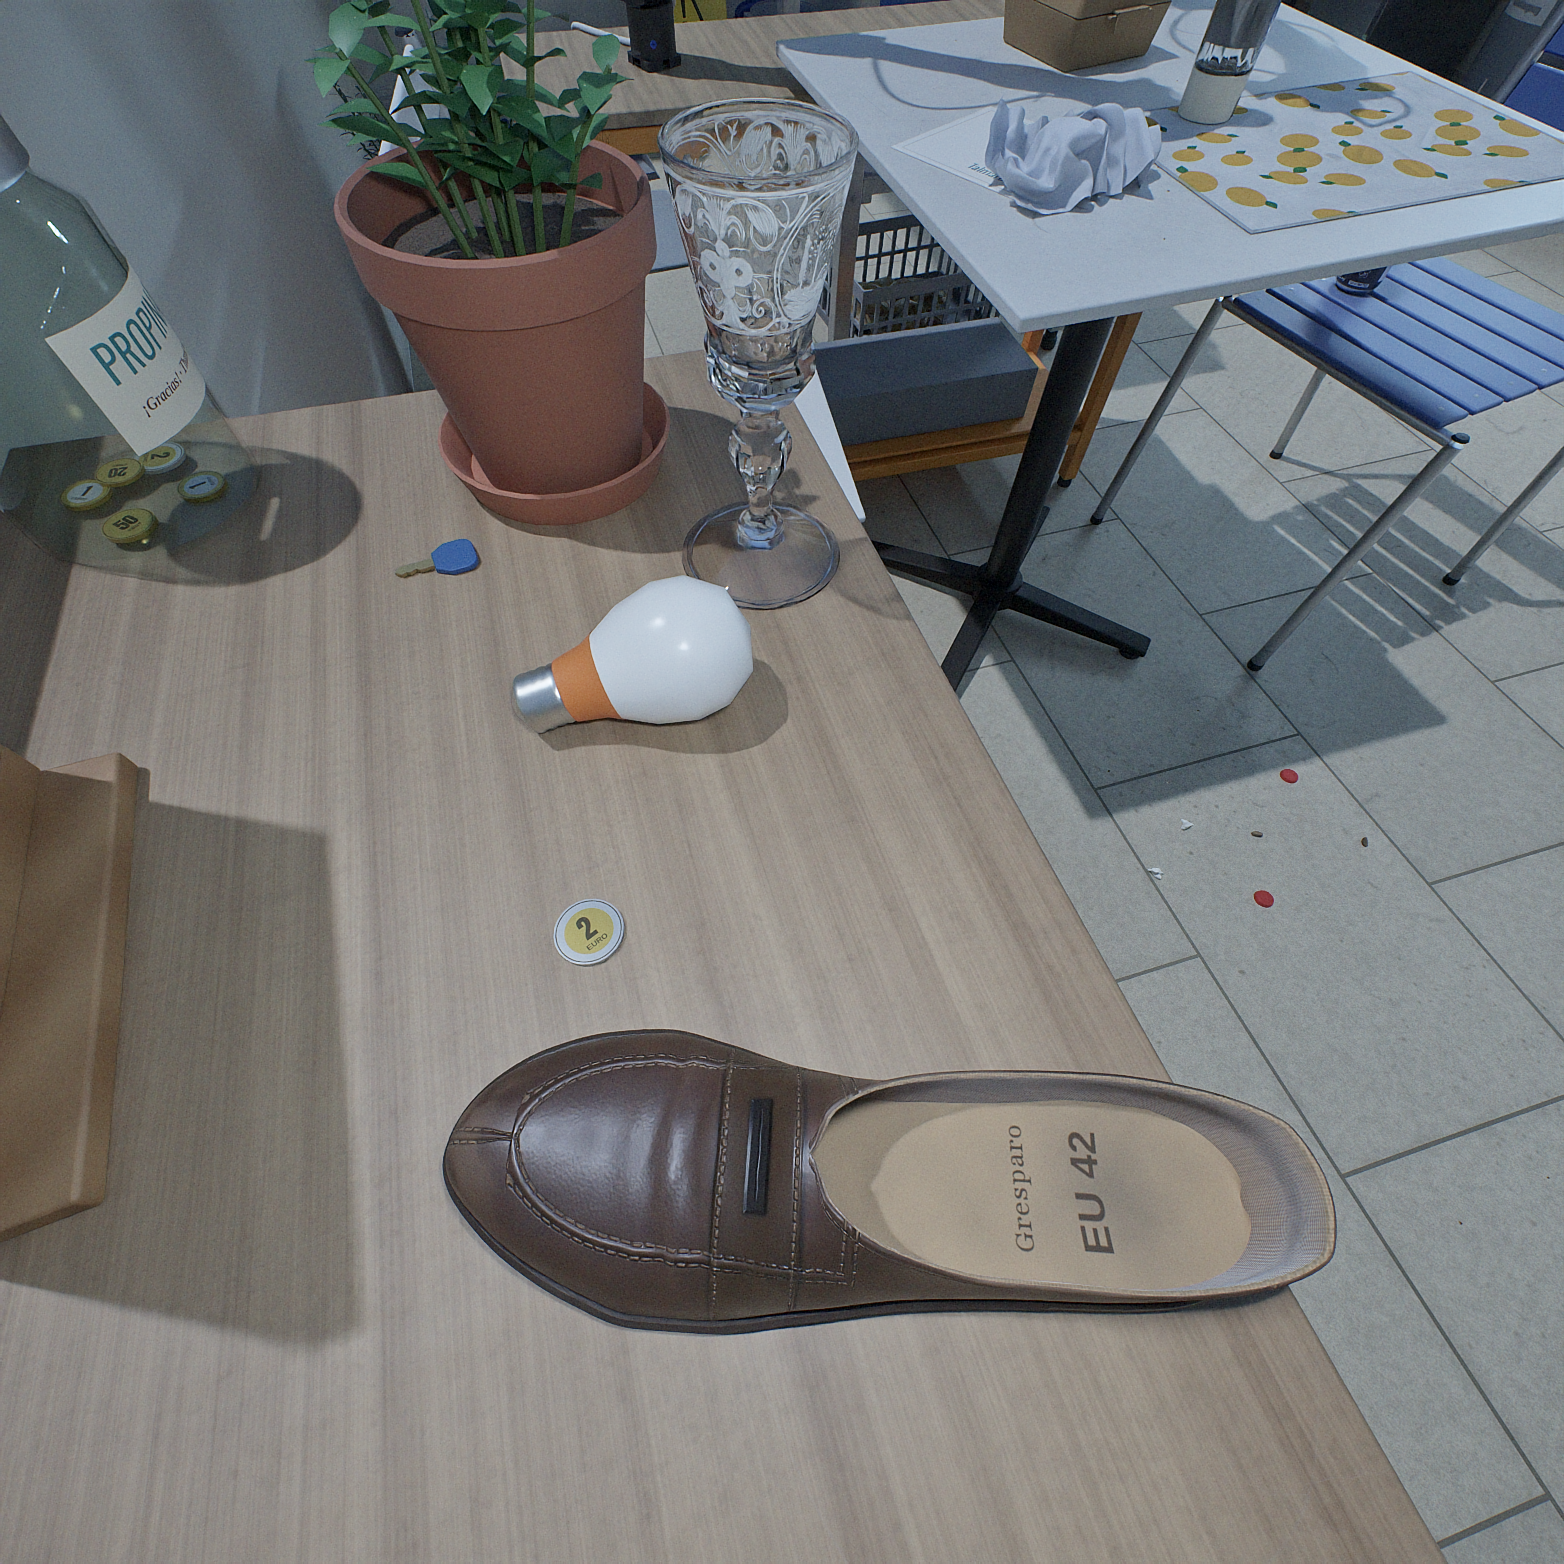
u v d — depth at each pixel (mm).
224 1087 250
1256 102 865
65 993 255
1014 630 1449
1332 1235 172
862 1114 232
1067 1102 226
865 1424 206
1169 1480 201
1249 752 1300
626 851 297
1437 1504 801
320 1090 250
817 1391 210
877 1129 230
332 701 336
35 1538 195
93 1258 226
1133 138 728
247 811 306
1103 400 1509
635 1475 200
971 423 1539
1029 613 1436
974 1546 194
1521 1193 951
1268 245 693
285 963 273
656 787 313
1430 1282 901
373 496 410
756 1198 189
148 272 670
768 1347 215
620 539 394
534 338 316
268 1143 242
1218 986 1083
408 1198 234
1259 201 736
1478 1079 1021
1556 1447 827
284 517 400
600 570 381
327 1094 249
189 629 358
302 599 369
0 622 359
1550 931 1132
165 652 350
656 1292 200
